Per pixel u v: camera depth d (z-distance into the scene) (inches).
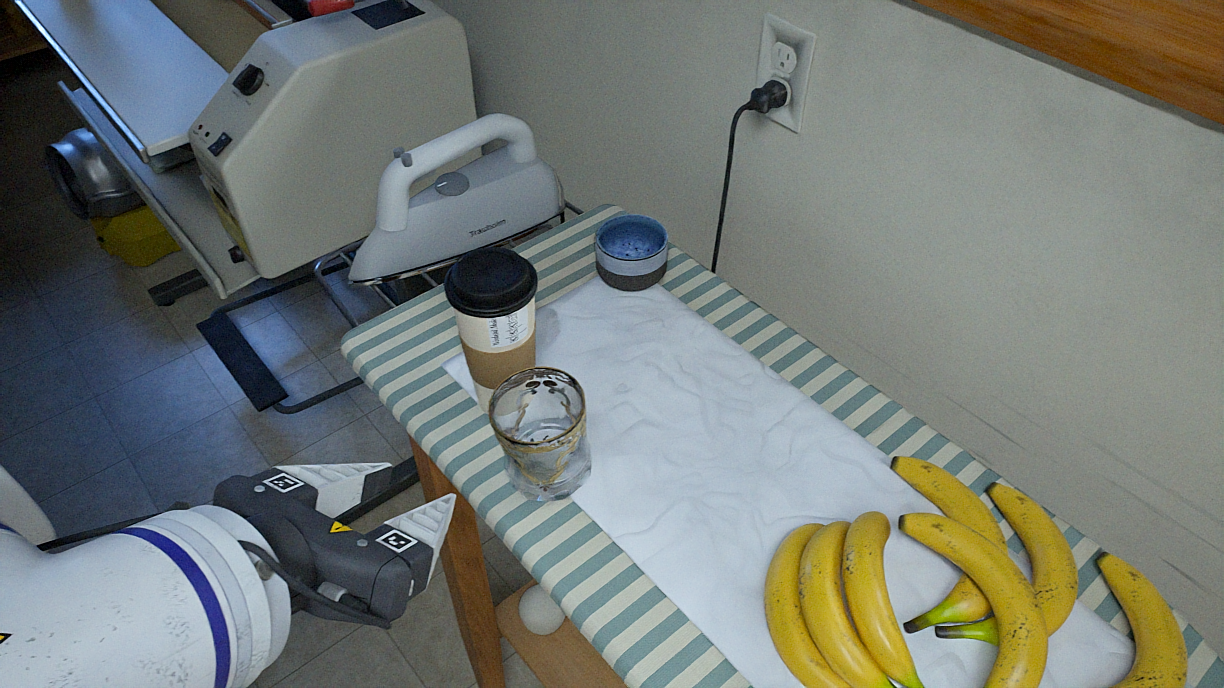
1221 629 33.30
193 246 57.05
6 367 84.32
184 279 90.33
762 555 30.19
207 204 61.72
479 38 56.15
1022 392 35.44
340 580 19.31
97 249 96.91
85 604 14.54
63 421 79.56
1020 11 27.90
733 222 44.77
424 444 34.11
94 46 55.62
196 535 16.89
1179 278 28.38
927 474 31.28
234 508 20.30
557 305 39.14
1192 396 29.89
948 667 27.38
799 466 32.85
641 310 38.90
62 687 13.58
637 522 31.16
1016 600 26.55
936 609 28.22
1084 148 28.83
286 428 78.91
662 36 42.43
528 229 43.81
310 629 65.34
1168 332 29.50
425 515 22.93
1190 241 27.57
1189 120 25.98
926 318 37.61
